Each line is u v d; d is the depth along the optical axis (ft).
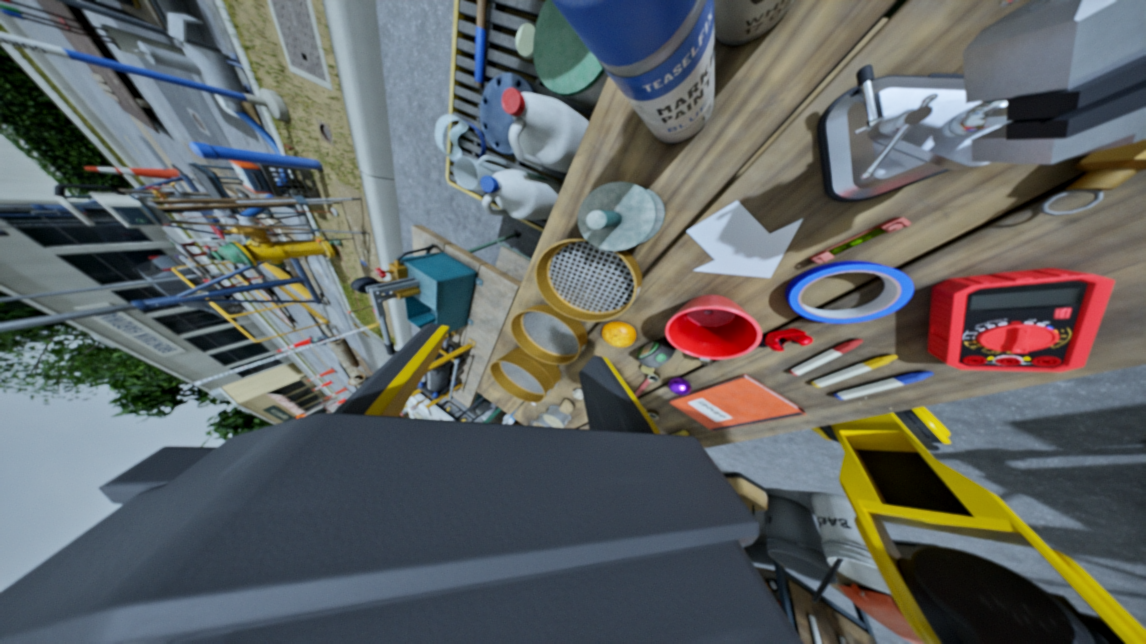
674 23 0.376
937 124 0.563
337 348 18.587
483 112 2.325
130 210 3.797
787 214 0.895
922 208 0.741
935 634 0.873
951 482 1.101
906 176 0.691
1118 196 0.592
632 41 0.382
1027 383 0.839
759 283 1.060
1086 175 0.570
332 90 4.449
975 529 1.008
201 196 11.409
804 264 0.951
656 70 0.463
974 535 1.065
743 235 0.989
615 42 0.382
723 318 1.196
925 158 0.619
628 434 0.194
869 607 4.448
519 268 4.418
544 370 2.026
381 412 0.166
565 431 0.173
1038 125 0.374
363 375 23.631
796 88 0.731
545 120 1.520
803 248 0.926
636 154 1.016
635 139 0.990
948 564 0.943
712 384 1.477
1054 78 0.334
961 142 0.561
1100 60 0.310
